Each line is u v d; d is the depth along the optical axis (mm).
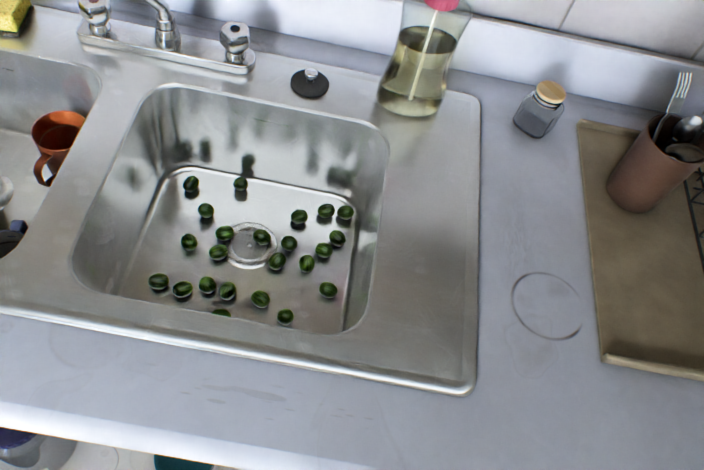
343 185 1000
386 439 646
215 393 647
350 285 924
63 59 871
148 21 945
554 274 794
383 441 645
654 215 869
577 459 664
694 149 733
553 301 771
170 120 921
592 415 695
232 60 891
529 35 913
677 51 923
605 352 736
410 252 776
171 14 864
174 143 959
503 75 981
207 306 881
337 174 984
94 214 755
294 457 623
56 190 750
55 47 881
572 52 928
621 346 744
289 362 672
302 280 926
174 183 990
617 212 862
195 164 1006
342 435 642
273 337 686
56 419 611
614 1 870
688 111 991
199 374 655
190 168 1009
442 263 774
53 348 648
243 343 677
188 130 946
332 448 633
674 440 692
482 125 926
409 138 884
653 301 787
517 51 940
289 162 976
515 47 934
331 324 893
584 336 750
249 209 983
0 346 641
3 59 881
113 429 614
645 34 907
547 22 912
